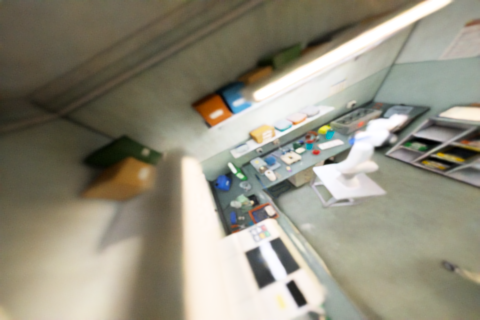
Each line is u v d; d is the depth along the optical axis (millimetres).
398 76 1362
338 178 1148
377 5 851
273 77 461
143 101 800
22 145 495
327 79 1181
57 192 110
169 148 1149
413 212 1371
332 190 1151
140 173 624
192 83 819
